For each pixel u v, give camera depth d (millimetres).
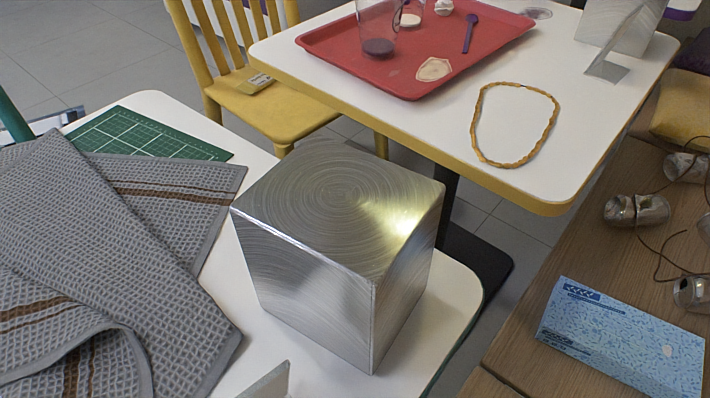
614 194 926
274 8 1365
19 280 404
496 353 673
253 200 309
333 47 783
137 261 435
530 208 530
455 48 783
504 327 705
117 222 466
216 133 603
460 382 1082
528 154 564
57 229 460
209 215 488
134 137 592
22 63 2263
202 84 1266
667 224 865
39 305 391
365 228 291
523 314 721
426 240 336
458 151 576
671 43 815
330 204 306
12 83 2116
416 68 729
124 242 451
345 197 311
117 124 614
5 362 354
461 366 1112
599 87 696
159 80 2128
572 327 655
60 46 2402
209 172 537
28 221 464
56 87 2086
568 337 644
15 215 470
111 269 425
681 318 714
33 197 498
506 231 1438
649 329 652
